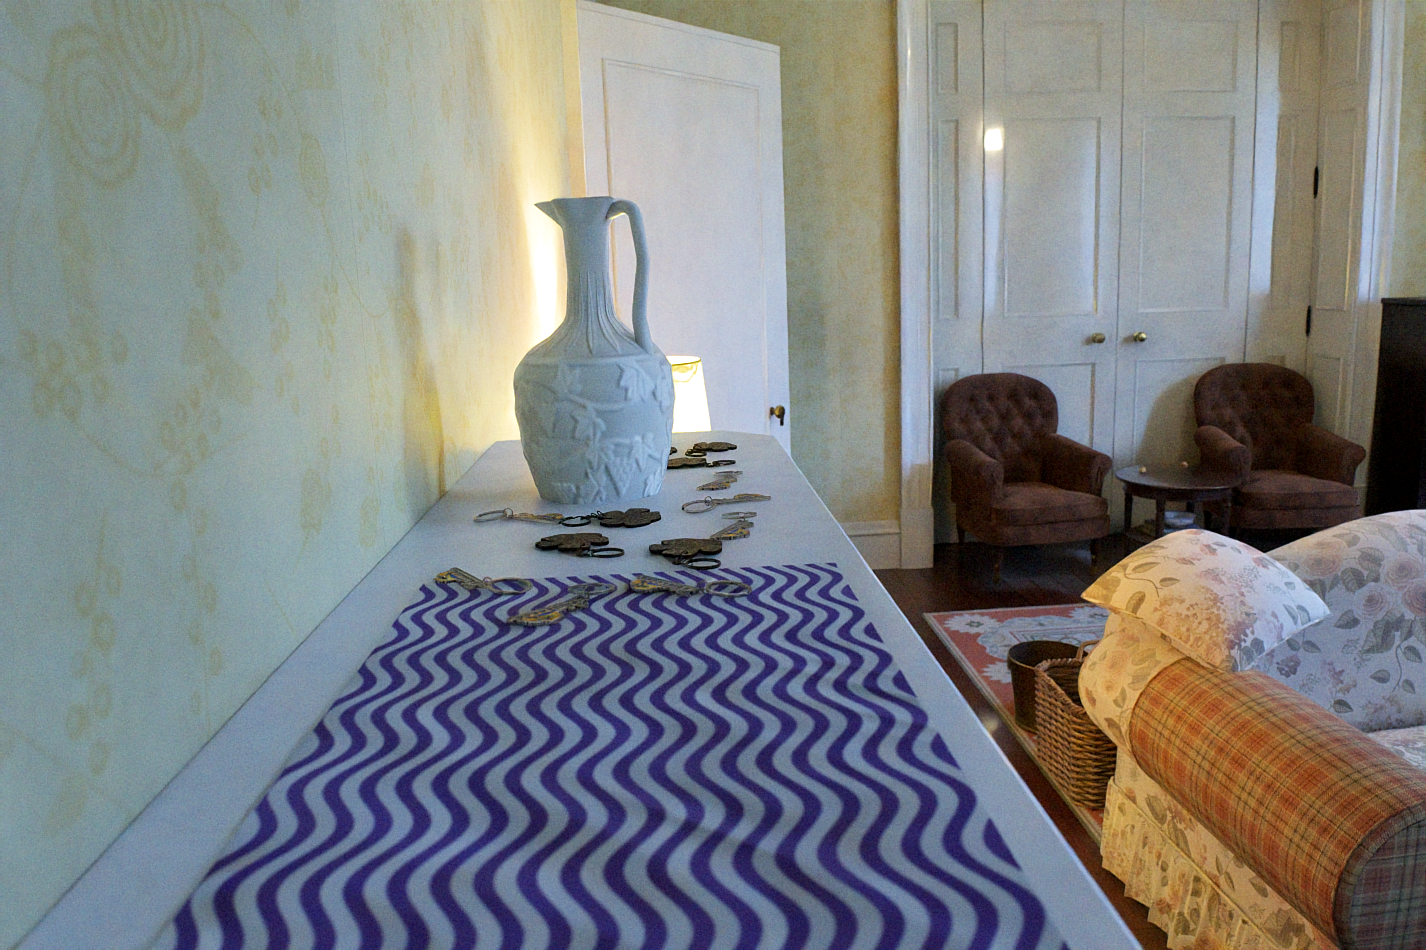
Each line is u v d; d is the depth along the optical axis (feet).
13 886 1.022
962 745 1.399
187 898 1.100
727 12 14.643
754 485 3.162
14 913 1.020
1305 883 5.046
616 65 9.532
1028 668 10.186
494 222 4.480
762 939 1.001
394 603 2.132
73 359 1.197
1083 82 16.215
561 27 8.410
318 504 2.052
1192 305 17.033
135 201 1.359
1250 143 16.498
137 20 1.372
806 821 1.218
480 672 1.729
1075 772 8.872
